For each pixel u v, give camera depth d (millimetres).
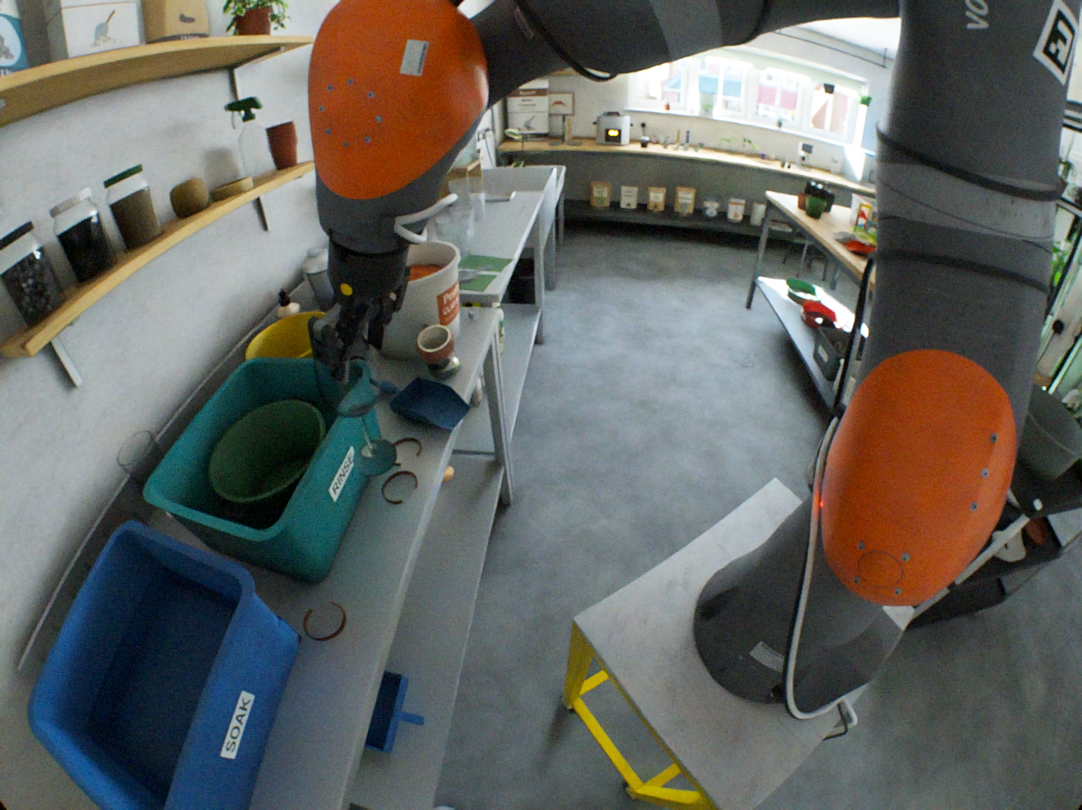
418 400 865
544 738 998
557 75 3366
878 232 215
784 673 279
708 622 484
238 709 312
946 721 746
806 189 2177
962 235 145
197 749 232
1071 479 548
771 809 727
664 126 3574
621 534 1563
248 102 665
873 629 339
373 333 468
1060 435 597
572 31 182
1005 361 141
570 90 3456
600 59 199
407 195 276
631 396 2169
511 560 1492
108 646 324
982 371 151
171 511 437
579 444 1928
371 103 203
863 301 267
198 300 766
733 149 3597
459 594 1142
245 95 745
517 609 1342
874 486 207
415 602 1117
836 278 2585
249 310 954
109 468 533
